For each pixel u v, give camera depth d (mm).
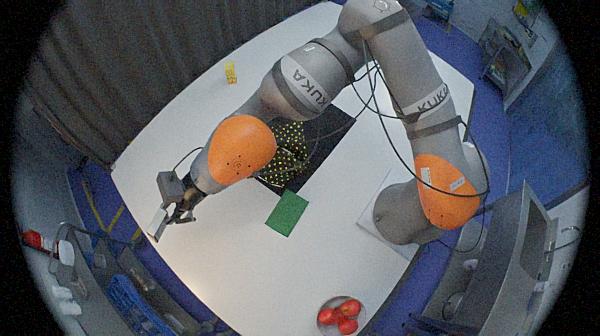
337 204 816
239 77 1058
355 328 533
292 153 864
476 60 2723
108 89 634
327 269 720
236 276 699
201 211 788
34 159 896
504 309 525
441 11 2802
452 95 1083
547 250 578
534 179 1814
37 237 460
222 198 812
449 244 1547
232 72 968
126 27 525
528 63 1533
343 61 403
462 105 1058
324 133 930
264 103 470
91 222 1482
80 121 567
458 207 375
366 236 769
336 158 890
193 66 1014
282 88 392
